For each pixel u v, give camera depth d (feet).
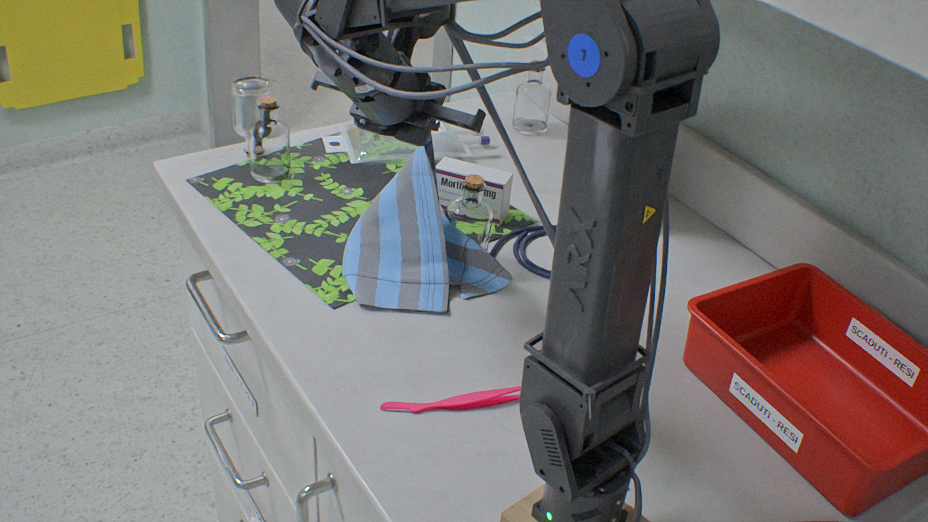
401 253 3.071
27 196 8.922
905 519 2.343
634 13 1.509
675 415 2.644
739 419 2.647
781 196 3.253
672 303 3.124
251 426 3.601
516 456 2.460
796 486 2.426
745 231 3.452
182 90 9.929
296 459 3.130
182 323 7.443
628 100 1.568
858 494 2.268
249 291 2.986
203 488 5.980
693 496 2.376
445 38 5.113
